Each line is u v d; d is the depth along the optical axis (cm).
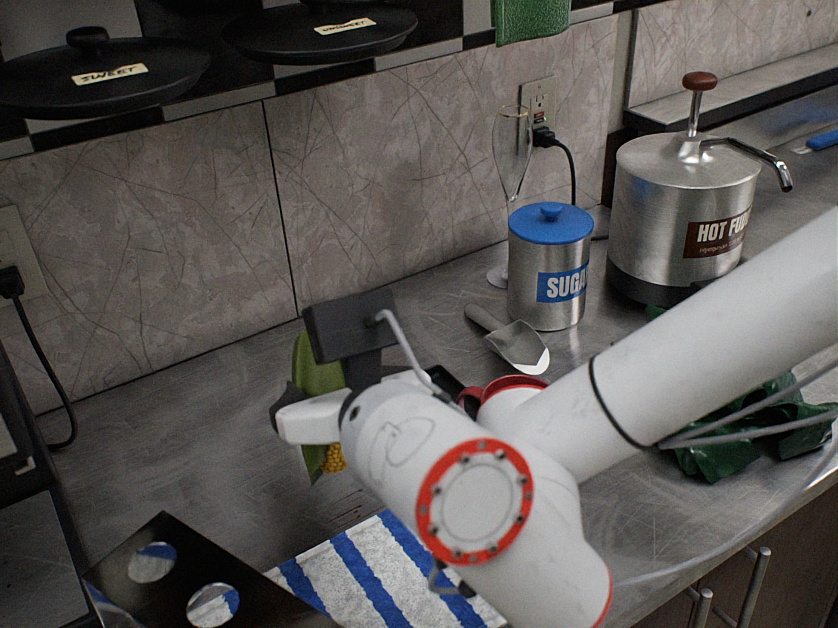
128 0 82.6
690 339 52.4
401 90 105.6
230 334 108.6
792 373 92.2
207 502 85.0
